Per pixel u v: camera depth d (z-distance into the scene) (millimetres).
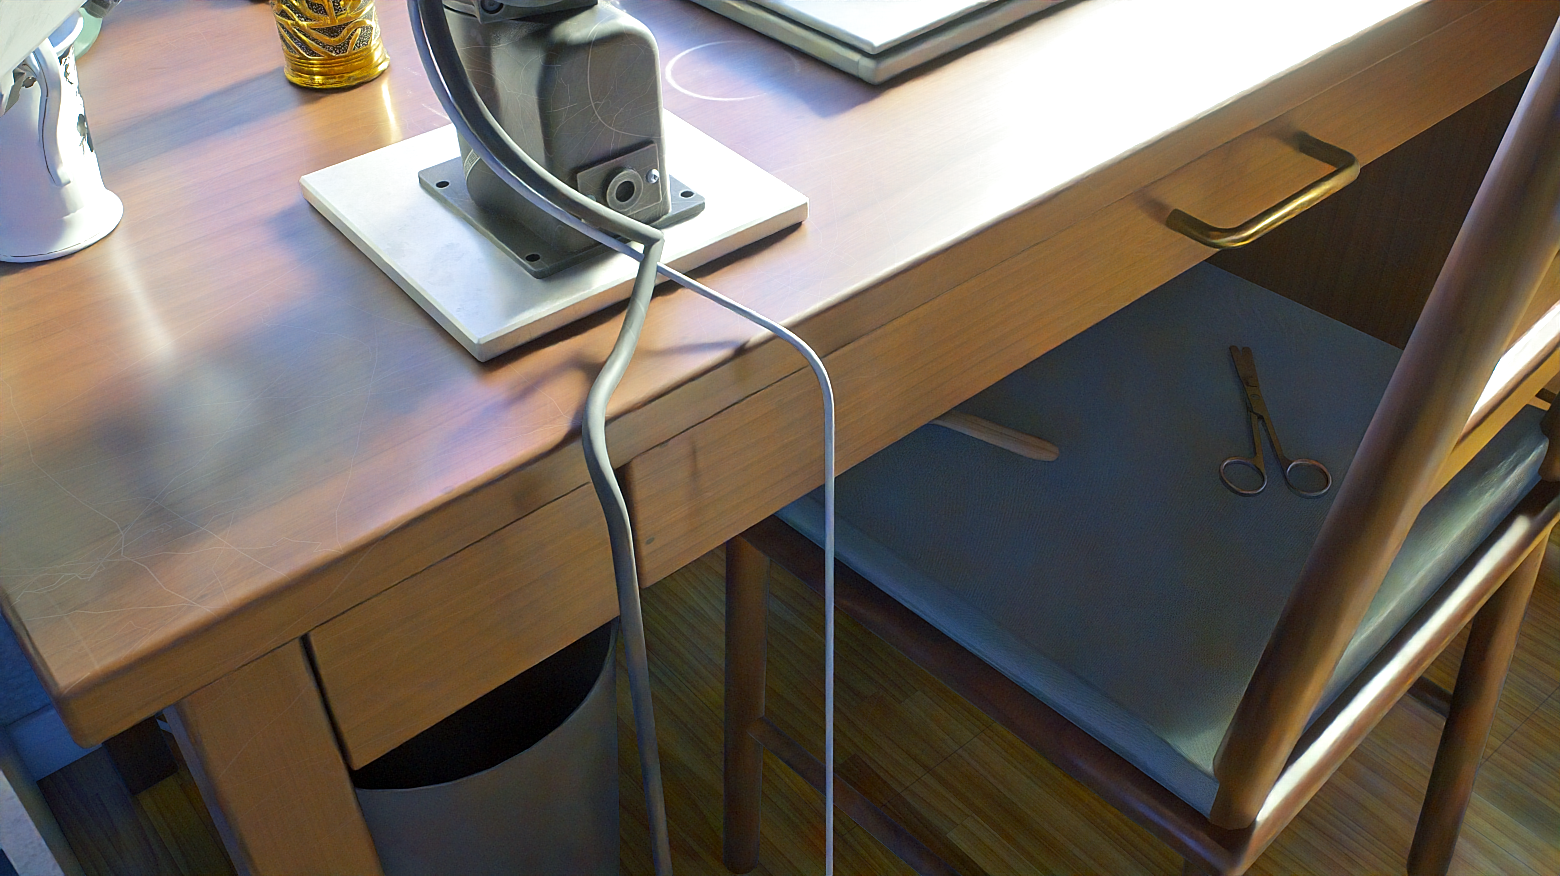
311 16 652
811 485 614
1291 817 725
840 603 846
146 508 455
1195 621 773
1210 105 646
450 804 926
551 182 470
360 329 527
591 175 520
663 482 549
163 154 632
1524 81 983
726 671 1030
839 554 855
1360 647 762
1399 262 1120
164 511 454
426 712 532
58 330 531
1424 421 516
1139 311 992
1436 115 847
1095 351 959
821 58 680
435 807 925
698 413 515
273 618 433
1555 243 461
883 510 845
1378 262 1135
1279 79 669
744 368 519
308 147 634
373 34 675
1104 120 636
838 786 1008
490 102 524
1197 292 1008
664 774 1273
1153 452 879
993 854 1203
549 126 502
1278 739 654
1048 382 934
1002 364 667
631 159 528
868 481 865
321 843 534
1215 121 649
